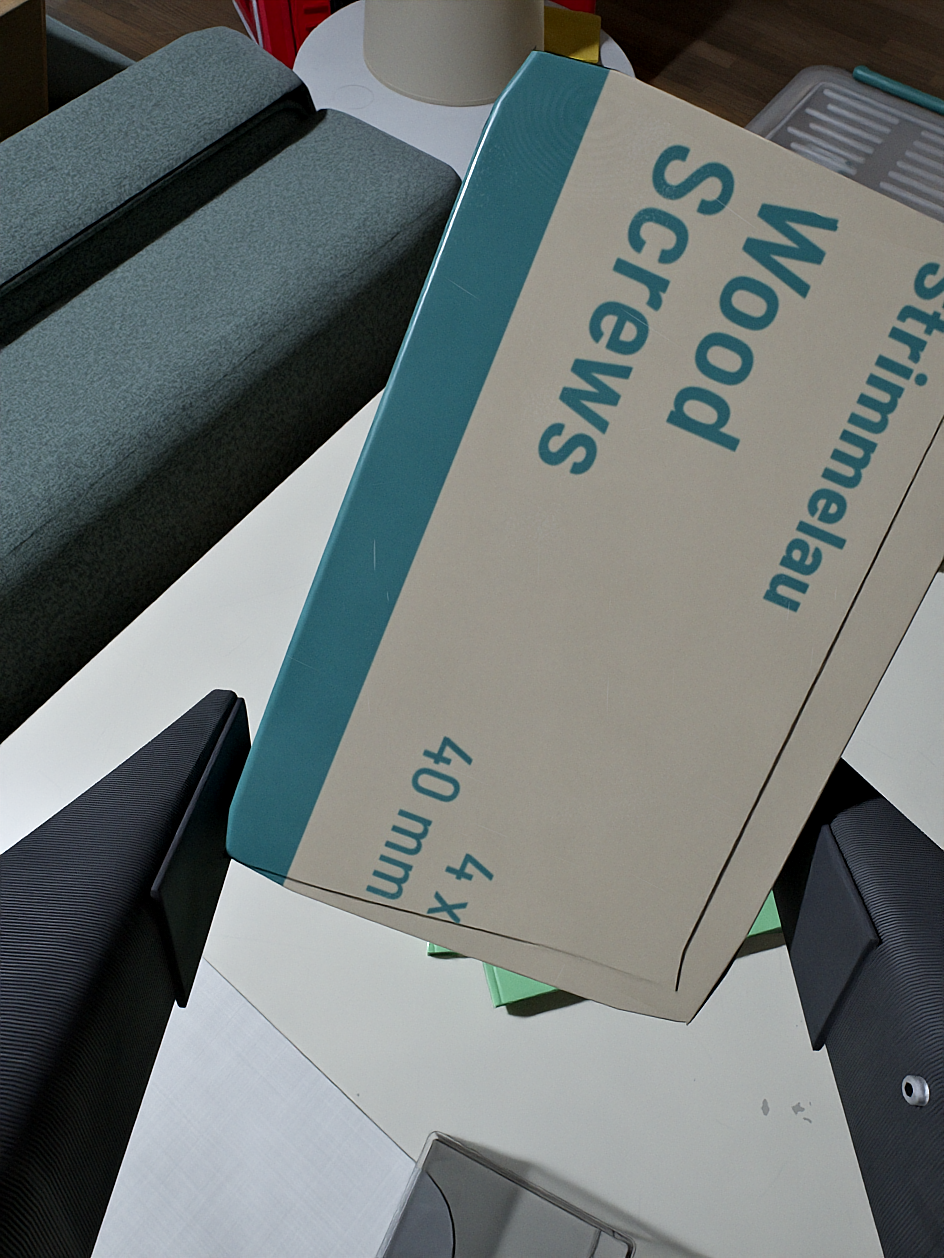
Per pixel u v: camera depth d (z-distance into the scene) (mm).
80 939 88
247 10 1965
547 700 105
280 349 539
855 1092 99
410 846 108
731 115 1979
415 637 103
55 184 515
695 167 94
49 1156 76
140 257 545
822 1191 347
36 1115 75
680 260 96
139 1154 341
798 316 97
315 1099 352
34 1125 75
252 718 430
